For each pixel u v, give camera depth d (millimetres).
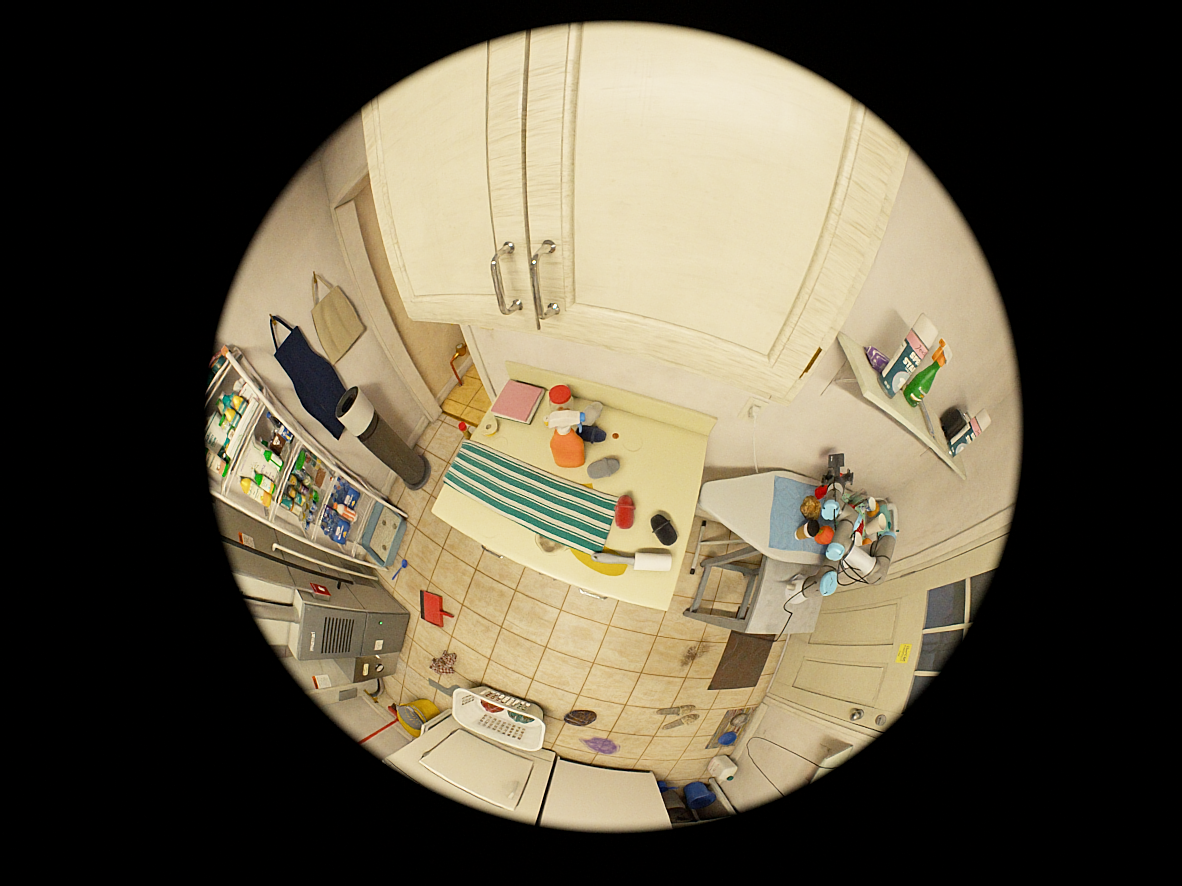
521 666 1020
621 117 99
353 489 1001
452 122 78
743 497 853
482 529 713
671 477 852
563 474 839
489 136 113
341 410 876
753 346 287
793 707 488
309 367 612
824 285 175
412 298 373
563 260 266
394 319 1245
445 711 559
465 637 1070
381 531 1322
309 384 634
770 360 289
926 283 160
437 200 193
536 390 948
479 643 1067
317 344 642
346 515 889
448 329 1872
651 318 312
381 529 1331
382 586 1089
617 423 957
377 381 1274
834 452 775
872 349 376
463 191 187
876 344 396
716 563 1272
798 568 730
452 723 448
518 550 691
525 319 360
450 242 263
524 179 177
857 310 370
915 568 381
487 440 889
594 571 676
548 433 920
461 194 191
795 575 707
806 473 943
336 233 402
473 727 476
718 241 200
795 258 175
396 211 195
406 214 205
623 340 344
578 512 758
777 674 890
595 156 148
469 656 985
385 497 1488
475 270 305
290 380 487
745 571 1329
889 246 185
